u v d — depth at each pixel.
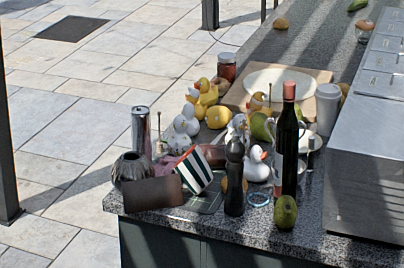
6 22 6.653
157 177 1.751
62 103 4.882
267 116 2.054
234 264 1.727
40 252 3.305
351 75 2.539
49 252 3.306
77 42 6.051
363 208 1.558
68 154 4.201
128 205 1.732
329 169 1.562
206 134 2.117
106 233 3.454
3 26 6.540
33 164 4.090
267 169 1.848
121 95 4.995
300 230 1.656
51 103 4.886
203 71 5.392
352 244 1.600
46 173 3.993
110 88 5.115
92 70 5.443
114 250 3.325
